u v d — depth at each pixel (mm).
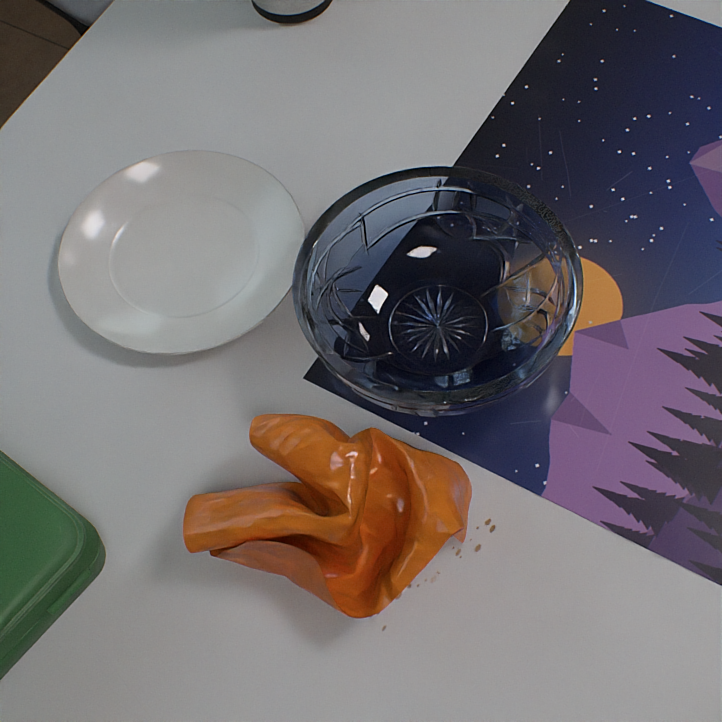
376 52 946
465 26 949
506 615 743
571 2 948
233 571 772
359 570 759
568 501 770
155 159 899
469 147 896
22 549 715
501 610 745
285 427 718
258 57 955
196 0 989
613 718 710
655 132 886
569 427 792
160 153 923
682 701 710
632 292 830
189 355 844
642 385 800
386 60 942
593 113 899
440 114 914
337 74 940
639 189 866
